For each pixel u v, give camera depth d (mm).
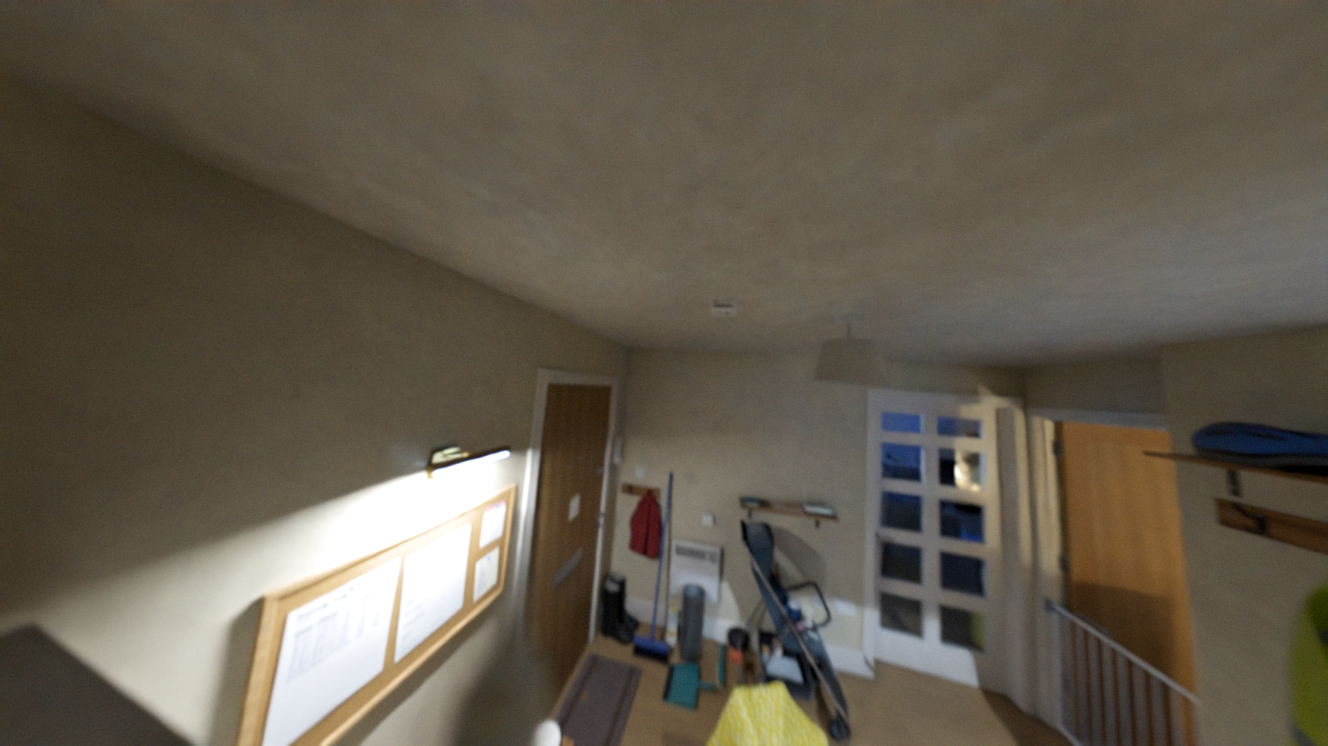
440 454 859
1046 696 1620
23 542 329
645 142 365
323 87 309
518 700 141
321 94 318
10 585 323
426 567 829
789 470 2162
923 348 1556
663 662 1856
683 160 391
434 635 860
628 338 2037
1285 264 480
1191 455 920
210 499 464
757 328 1405
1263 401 834
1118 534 1604
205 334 452
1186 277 559
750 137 345
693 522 2261
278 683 539
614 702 1611
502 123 348
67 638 355
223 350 471
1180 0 189
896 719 1606
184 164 423
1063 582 1671
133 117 359
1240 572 856
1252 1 184
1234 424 816
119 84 313
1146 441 1626
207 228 448
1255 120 259
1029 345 1275
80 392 359
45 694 242
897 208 447
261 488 520
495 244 690
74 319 353
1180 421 1003
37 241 329
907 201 429
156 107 343
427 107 330
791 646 1592
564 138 366
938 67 249
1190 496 969
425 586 827
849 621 1944
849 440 2100
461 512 938
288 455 553
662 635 2102
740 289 884
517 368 1194
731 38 244
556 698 1590
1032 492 1796
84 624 366
